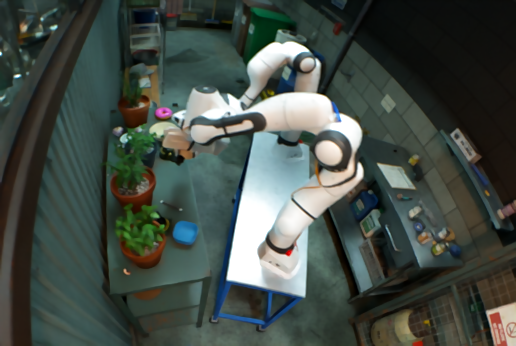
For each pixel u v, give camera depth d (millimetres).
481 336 1490
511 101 708
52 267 553
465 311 1591
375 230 1952
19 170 352
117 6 1089
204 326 1839
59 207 580
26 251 379
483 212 1233
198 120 579
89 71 710
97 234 1008
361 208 1989
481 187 1068
